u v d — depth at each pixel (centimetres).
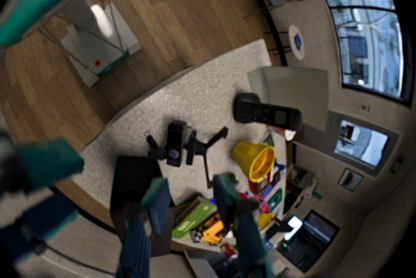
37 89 53.7
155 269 111.8
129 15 75.9
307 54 122.7
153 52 97.1
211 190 39.1
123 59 80.4
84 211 98.9
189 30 103.0
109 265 66.5
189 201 36.3
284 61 163.8
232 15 114.4
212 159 35.3
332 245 101.9
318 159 202.1
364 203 92.5
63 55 60.2
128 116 23.3
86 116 86.3
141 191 16.5
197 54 114.0
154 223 6.5
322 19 70.6
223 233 42.9
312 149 206.8
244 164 30.6
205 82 28.2
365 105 74.1
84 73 65.8
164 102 25.7
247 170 29.7
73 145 85.1
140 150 26.1
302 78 22.6
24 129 51.1
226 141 35.7
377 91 52.5
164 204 8.7
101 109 91.5
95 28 54.3
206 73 27.7
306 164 243.7
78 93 77.9
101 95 88.4
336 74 99.8
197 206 30.7
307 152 225.2
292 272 111.2
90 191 22.6
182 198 34.9
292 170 283.8
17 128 44.6
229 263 452.5
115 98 94.7
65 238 49.1
